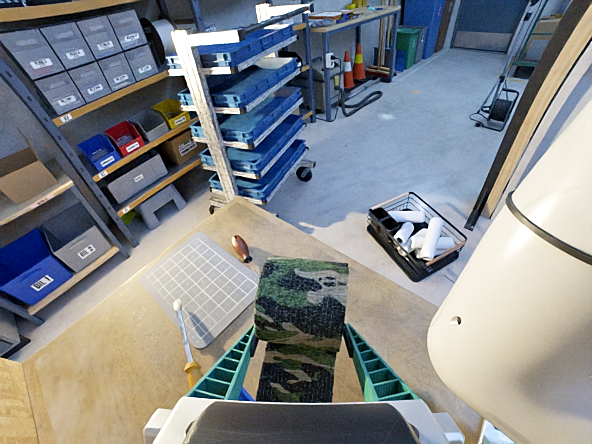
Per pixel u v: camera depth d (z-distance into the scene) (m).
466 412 0.342
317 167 2.283
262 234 0.622
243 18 2.176
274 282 0.159
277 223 0.640
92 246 1.616
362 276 0.519
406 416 0.064
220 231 0.643
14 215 1.209
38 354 0.466
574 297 0.135
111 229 2.052
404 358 0.406
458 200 1.853
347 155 2.362
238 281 0.538
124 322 0.499
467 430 0.328
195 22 1.542
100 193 1.544
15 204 1.270
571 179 0.136
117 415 0.384
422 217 1.647
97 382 0.422
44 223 1.661
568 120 1.172
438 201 1.867
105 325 0.497
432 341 0.238
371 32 3.629
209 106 1.229
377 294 0.490
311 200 2.012
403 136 2.499
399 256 1.507
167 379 0.419
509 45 3.989
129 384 0.416
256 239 0.613
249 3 2.148
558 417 0.158
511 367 0.168
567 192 0.137
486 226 1.664
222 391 0.114
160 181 1.861
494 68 3.658
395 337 0.431
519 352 0.162
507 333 0.166
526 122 1.250
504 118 2.373
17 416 0.375
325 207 1.946
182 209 2.110
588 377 0.145
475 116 2.675
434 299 1.380
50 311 1.569
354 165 2.251
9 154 1.438
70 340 0.480
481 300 0.184
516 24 3.820
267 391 0.177
